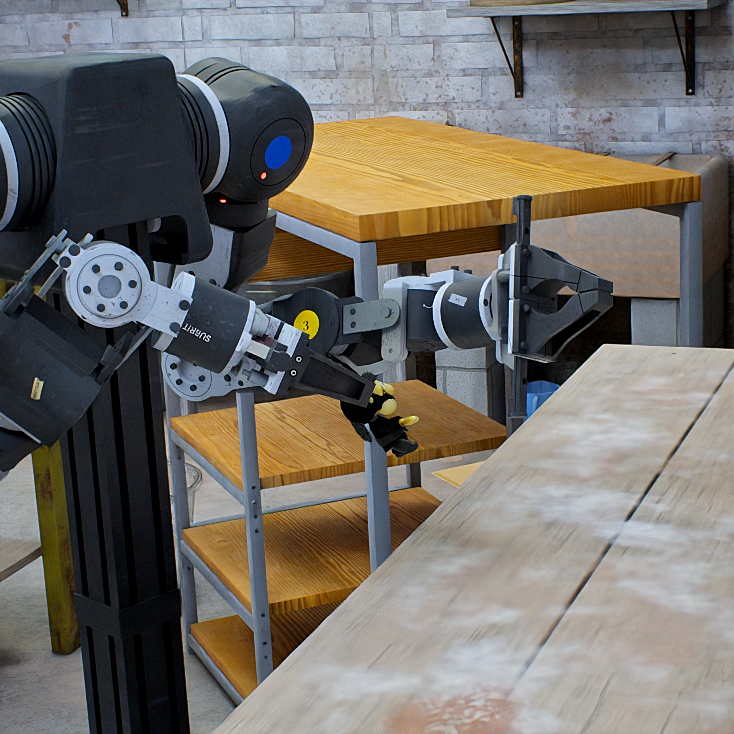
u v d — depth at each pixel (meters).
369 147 2.754
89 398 1.162
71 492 1.372
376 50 4.826
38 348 1.153
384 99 4.858
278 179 1.398
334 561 2.979
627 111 4.607
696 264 2.300
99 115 1.241
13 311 1.145
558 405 1.677
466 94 4.760
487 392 4.394
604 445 1.541
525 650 1.116
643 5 4.221
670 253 4.103
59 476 3.214
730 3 4.436
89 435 1.337
